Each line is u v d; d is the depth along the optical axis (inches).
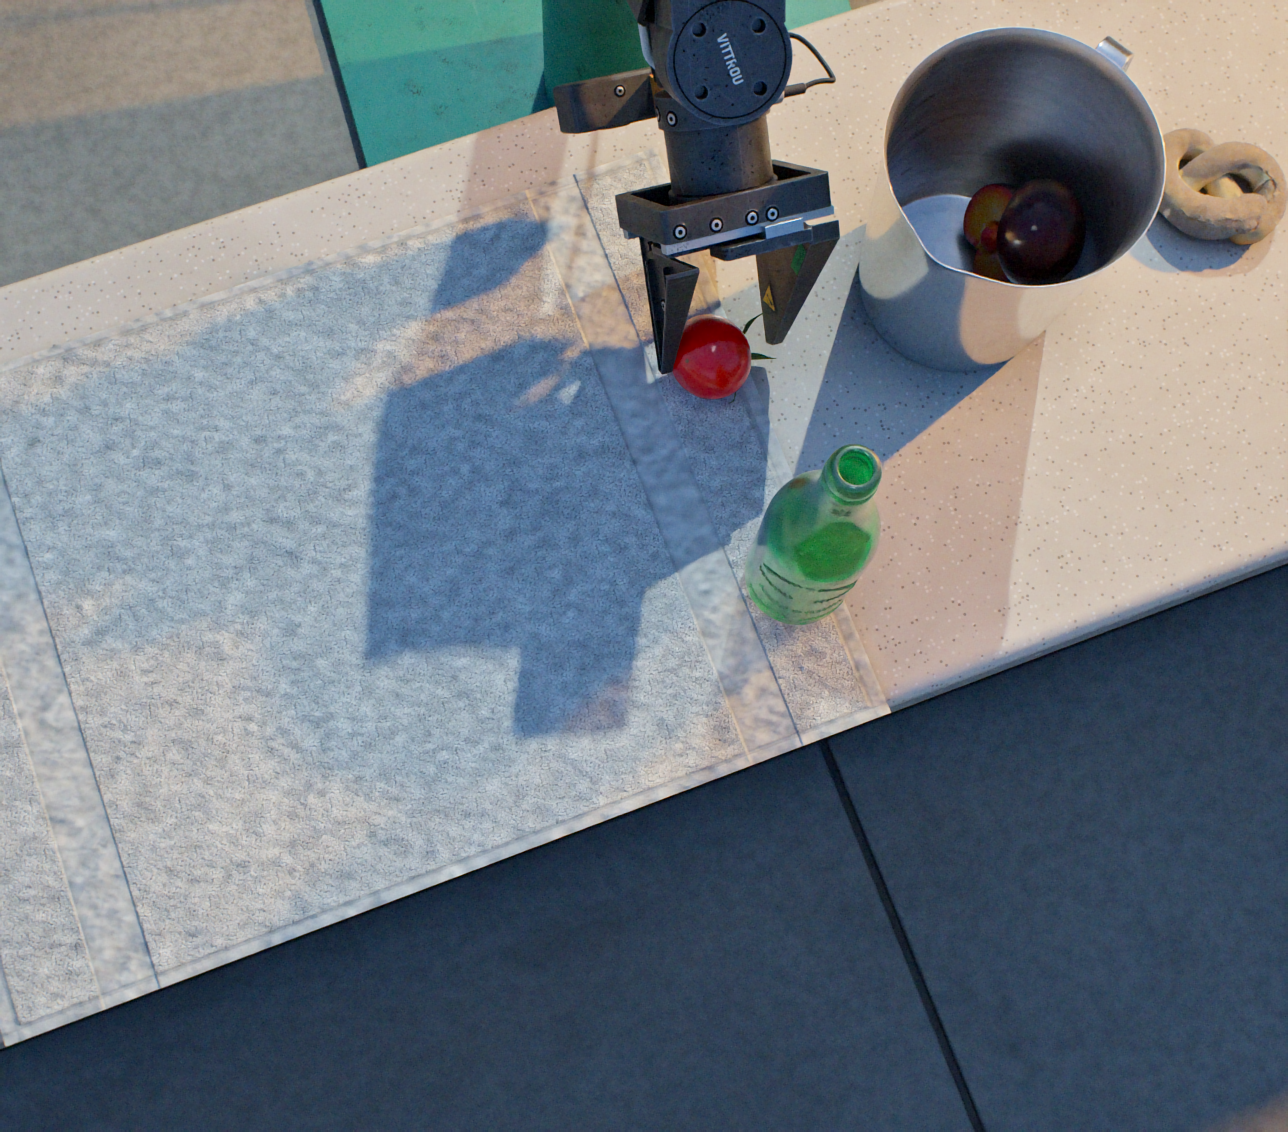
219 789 35.62
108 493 37.07
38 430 37.36
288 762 35.80
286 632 36.46
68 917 34.90
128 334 37.95
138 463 37.25
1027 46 34.01
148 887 35.10
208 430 37.48
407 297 38.37
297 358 37.94
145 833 35.36
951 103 35.76
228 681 36.17
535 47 62.91
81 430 37.39
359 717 36.07
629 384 38.04
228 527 36.97
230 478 37.24
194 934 34.90
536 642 36.58
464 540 37.07
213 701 36.06
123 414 37.51
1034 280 36.13
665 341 35.70
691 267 33.81
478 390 37.90
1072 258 35.97
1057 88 34.94
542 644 36.57
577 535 37.18
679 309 34.73
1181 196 38.88
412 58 62.65
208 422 37.52
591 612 36.78
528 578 36.91
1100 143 35.21
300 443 37.48
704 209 33.28
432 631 36.57
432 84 62.42
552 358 38.13
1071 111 35.29
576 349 38.20
